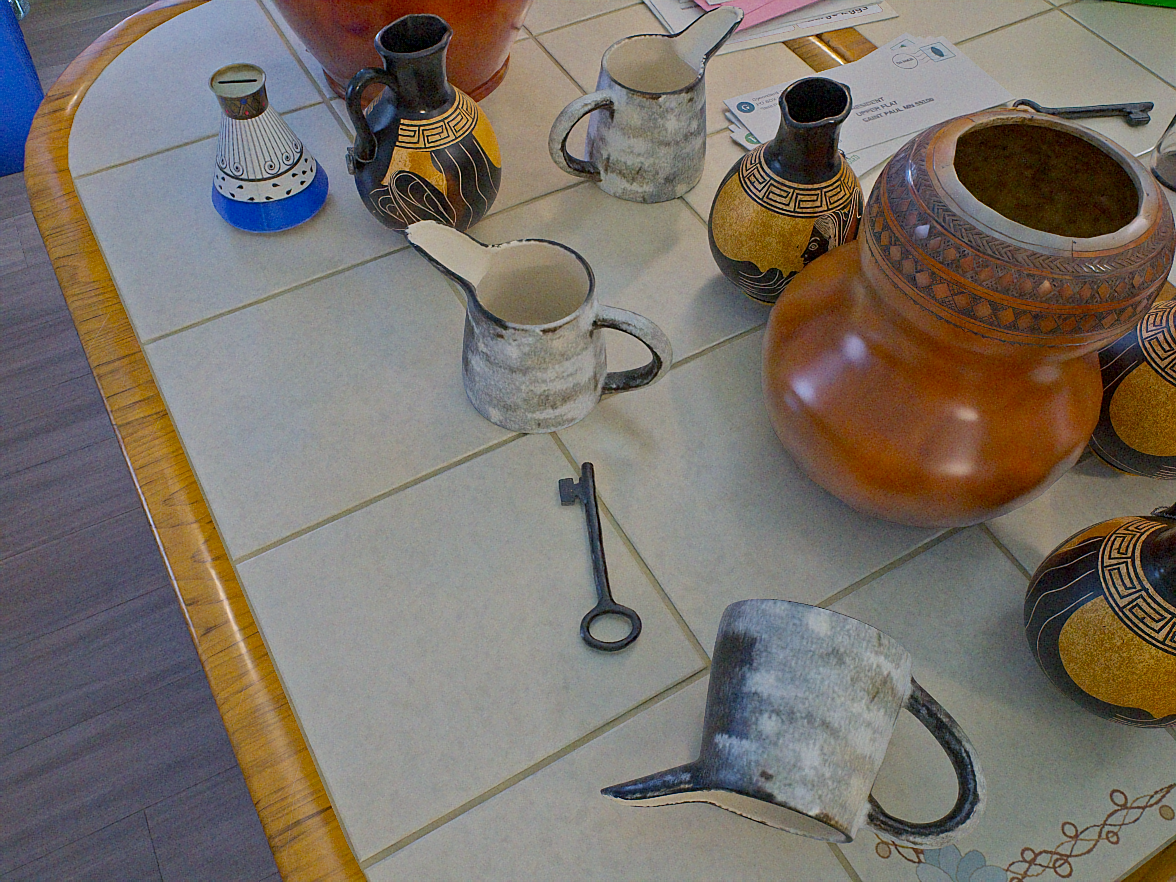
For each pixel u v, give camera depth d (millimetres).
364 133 659
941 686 557
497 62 829
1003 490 526
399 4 713
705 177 803
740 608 497
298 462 635
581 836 506
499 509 618
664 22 924
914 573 598
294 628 569
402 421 655
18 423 1572
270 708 541
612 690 552
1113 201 518
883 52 901
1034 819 516
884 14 942
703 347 698
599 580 581
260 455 637
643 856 501
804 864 501
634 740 536
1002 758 534
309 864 496
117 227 755
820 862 502
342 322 704
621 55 761
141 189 780
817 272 589
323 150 812
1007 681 560
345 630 569
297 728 535
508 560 597
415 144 663
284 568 591
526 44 904
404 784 519
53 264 733
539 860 499
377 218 714
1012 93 878
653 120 727
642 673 558
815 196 633
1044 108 851
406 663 558
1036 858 505
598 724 540
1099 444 611
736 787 453
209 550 596
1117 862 505
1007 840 510
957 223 442
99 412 1588
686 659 563
